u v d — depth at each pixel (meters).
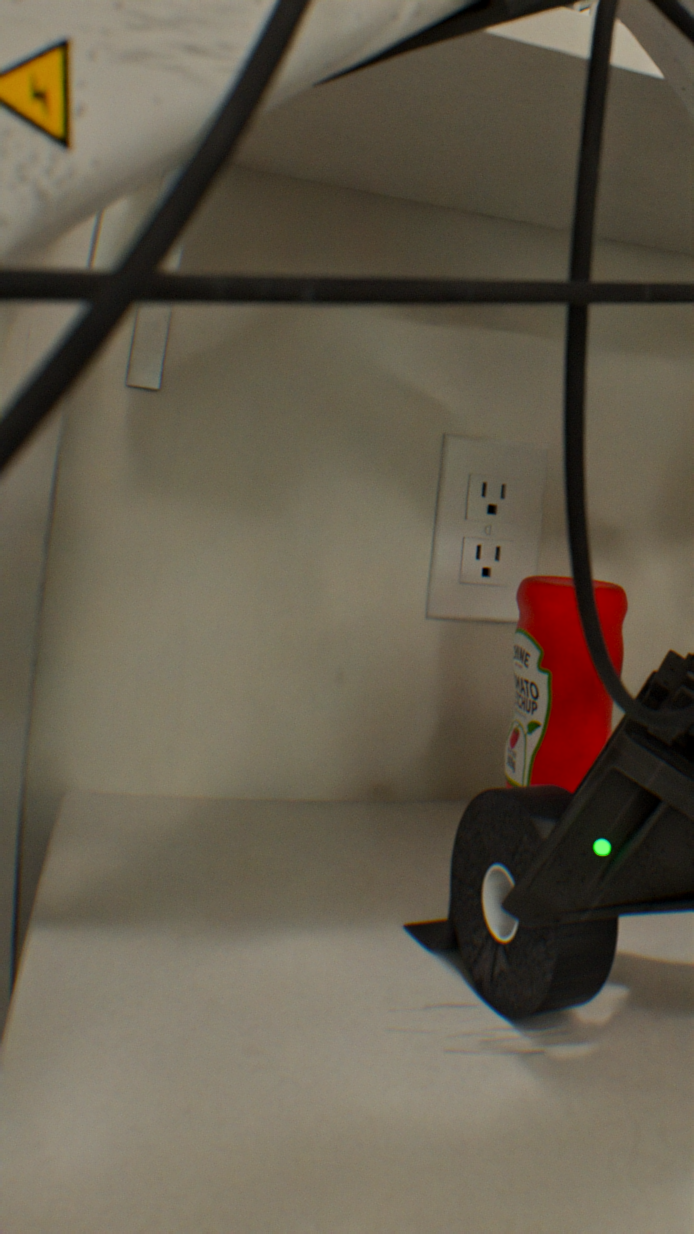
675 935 0.437
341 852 0.497
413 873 0.482
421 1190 0.235
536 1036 0.332
